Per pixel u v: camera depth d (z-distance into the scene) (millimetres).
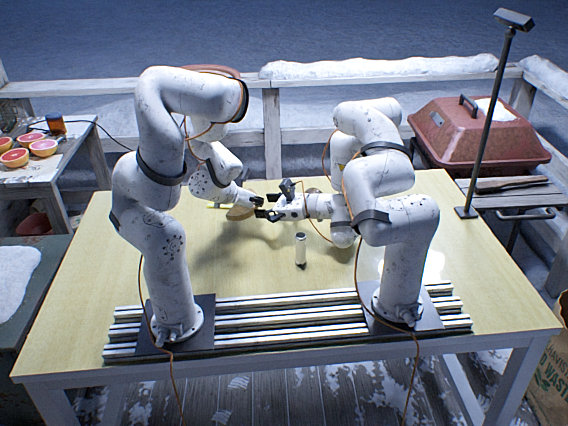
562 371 1598
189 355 1080
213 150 1206
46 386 1095
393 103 1135
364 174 970
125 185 921
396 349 1135
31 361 1079
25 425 1633
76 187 2801
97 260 1373
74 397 1823
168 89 857
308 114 2938
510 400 1313
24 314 1492
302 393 1886
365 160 993
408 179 1002
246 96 970
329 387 1906
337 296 1188
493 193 1801
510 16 1172
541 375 1712
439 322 1102
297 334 1096
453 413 1801
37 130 2197
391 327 1093
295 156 2815
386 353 1140
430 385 1904
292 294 1197
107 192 1685
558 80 2097
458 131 1914
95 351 1099
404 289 1061
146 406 1854
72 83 2317
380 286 1124
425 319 1110
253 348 1087
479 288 1243
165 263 950
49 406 1139
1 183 1799
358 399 1859
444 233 1443
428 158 2163
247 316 1139
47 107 3648
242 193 1338
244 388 1912
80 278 1310
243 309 1183
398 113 1133
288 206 1357
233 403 1857
